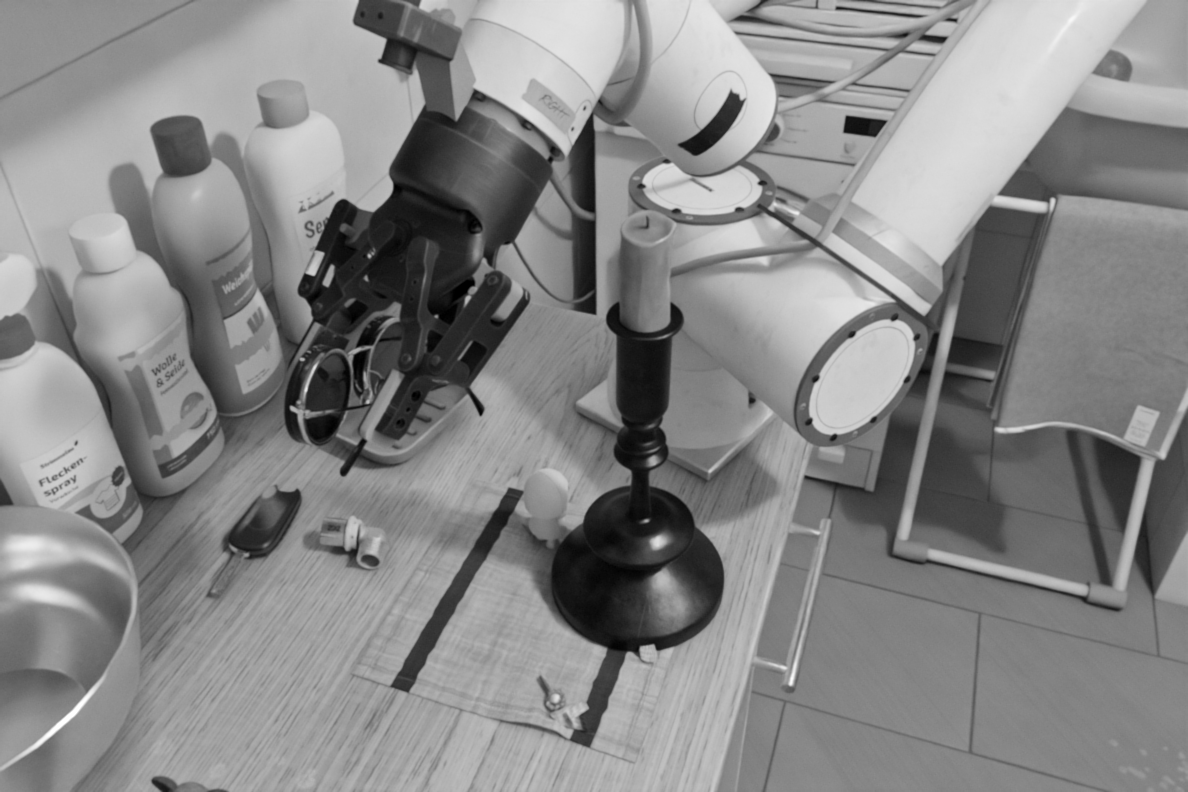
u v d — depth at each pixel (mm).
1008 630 1861
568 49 511
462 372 507
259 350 927
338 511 848
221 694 711
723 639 744
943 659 1814
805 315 693
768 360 709
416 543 820
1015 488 2145
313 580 790
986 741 1686
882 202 694
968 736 1695
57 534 703
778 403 714
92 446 763
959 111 677
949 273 1923
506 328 511
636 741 679
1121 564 1880
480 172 507
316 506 853
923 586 1942
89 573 709
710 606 746
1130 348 1452
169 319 800
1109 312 1429
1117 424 1529
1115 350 1463
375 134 1256
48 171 799
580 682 715
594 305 2309
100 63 826
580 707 694
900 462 2210
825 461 2111
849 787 1624
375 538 794
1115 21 666
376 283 538
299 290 563
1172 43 1863
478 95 506
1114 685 1768
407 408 517
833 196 720
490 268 510
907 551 1970
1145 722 1711
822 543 946
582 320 1060
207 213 827
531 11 506
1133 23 1880
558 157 552
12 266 678
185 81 923
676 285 786
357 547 811
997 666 1800
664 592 737
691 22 556
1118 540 2029
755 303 722
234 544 804
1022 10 665
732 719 693
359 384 585
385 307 565
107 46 831
